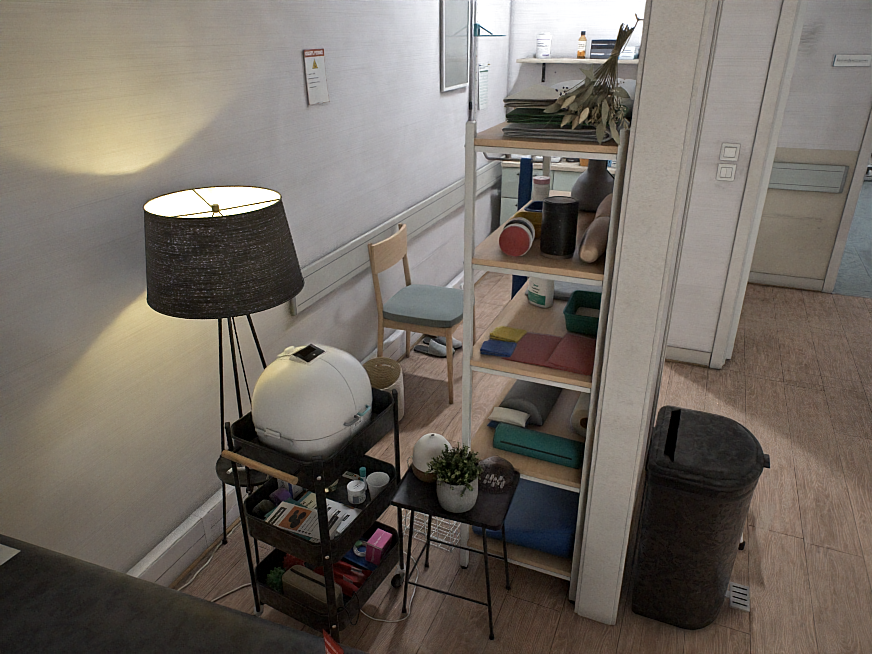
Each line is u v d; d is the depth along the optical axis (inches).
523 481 97.89
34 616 50.78
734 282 136.13
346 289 125.83
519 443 83.79
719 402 132.16
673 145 58.12
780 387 137.38
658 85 56.70
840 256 179.81
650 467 74.82
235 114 89.42
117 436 79.39
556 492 92.69
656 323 65.39
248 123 92.16
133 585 53.83
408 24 132.00
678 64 55.47
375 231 131.42
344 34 111.08
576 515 86.66
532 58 187.09
